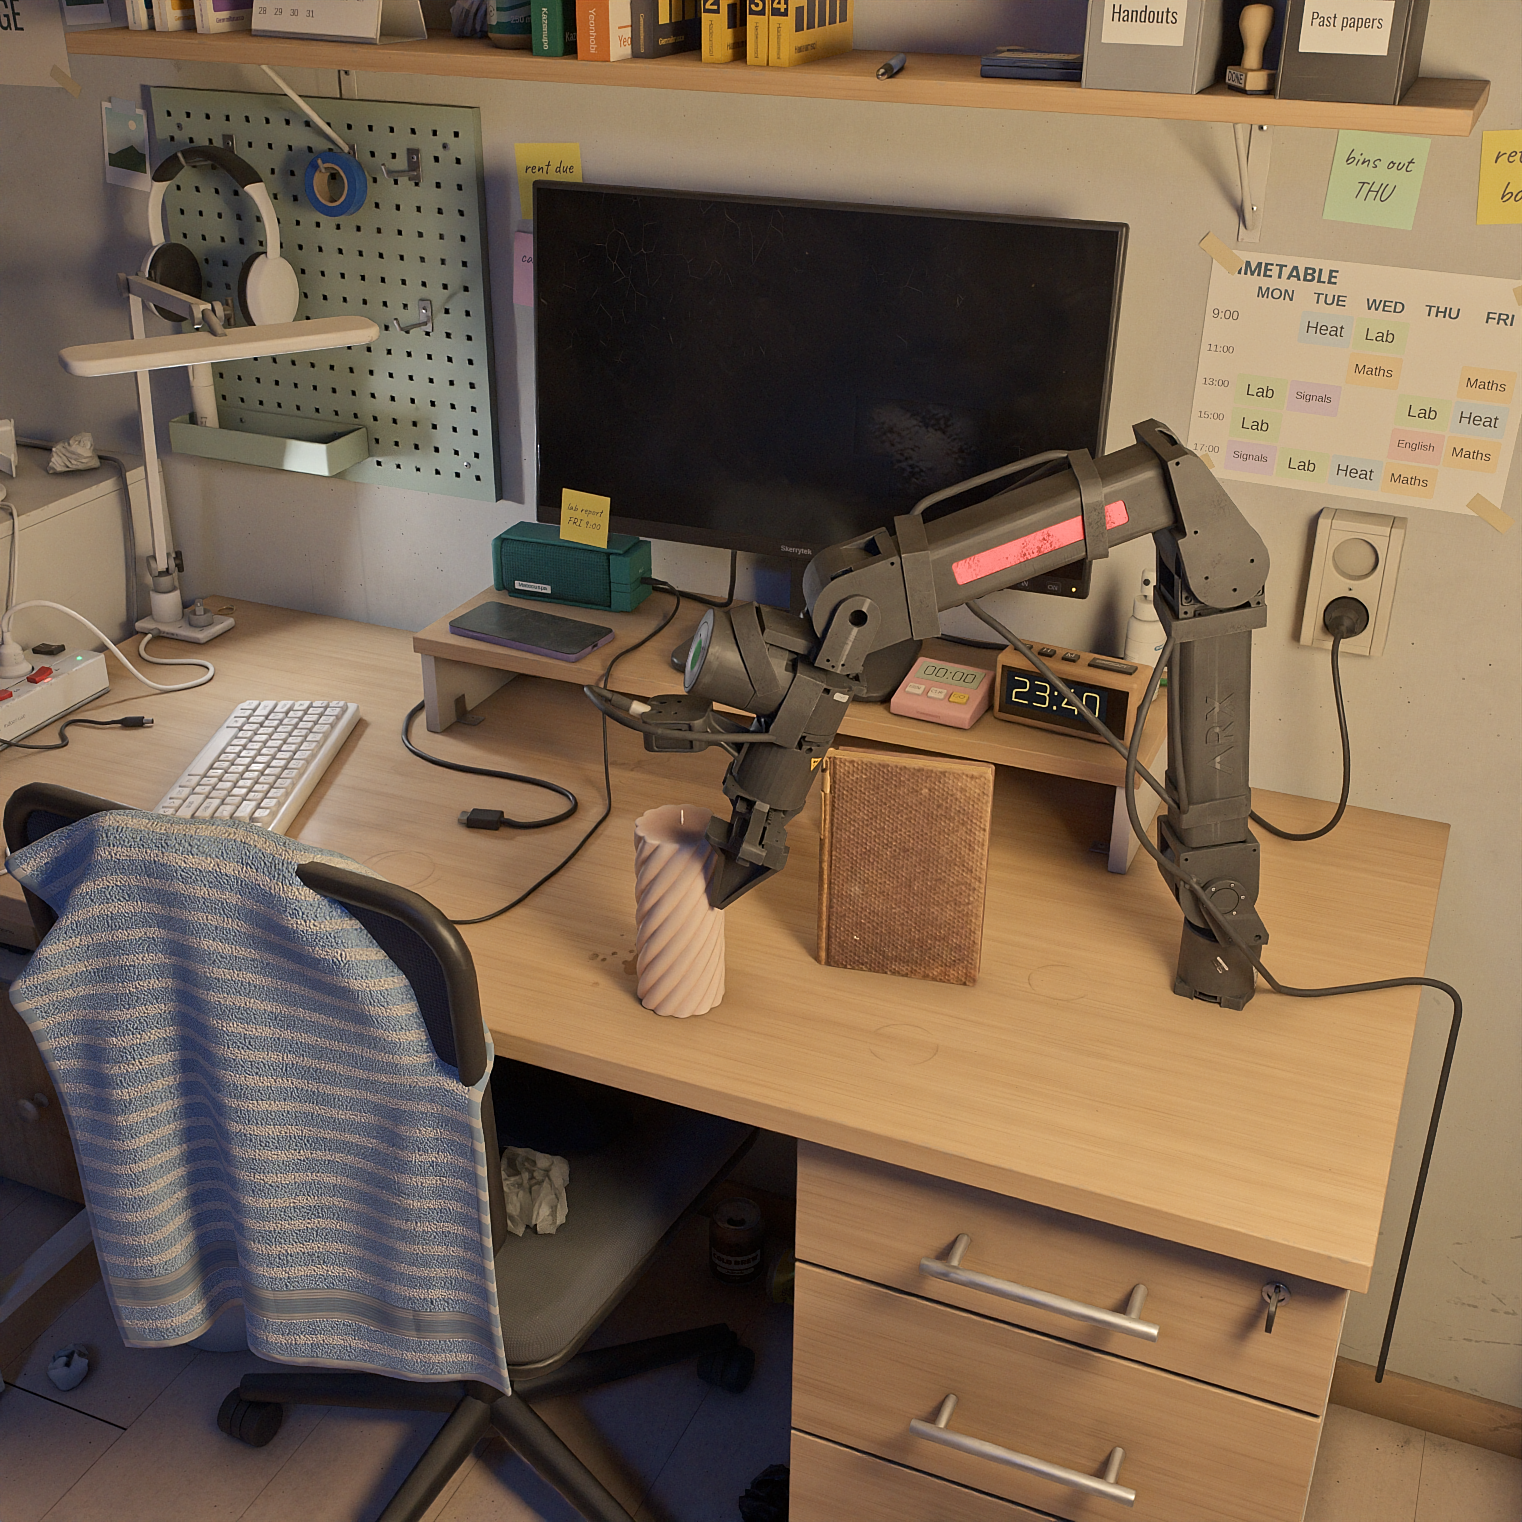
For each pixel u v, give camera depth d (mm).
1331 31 1270
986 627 1789
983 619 1289
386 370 1926
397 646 2021
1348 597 1601
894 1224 1327
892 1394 1399
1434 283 1497
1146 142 1543
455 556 2010
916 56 1551
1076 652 1592
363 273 1887
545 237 1649
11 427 2019
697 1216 2265
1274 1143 1254
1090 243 1478
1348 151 1482
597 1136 1666
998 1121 1273
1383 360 1538
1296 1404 1249
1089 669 1559
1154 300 1595
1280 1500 1290
